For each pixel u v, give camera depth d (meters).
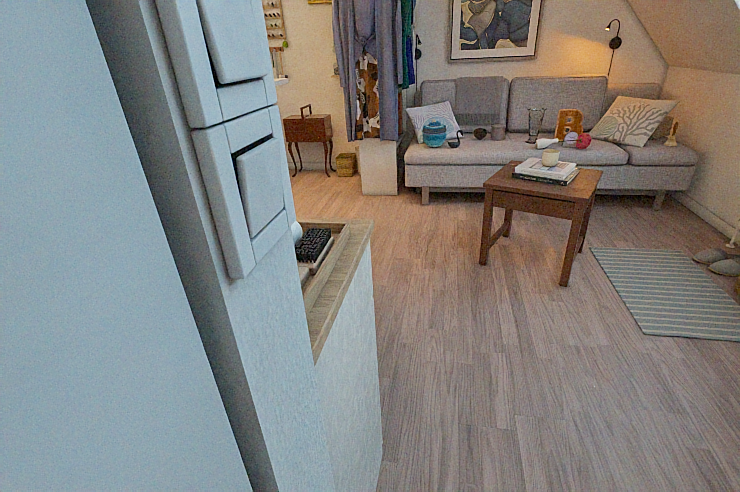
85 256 0.142
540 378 1.477
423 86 3.277
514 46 3.252
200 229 0.196
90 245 0.144
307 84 3.744
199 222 0.194
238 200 0.207
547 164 2.004
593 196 2.123
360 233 0.741
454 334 1.721
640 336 1.652
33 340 0.126
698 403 1.345
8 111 0.116
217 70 0.181
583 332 1.691
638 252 2.260
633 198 3.003
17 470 0.122
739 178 2.321
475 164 2.845
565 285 1.992
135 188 0.164
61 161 0.132
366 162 3.232
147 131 0.175
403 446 1.256
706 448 1.201
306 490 0.366
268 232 0.244
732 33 2.146
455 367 1.548
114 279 0.155
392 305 1.933
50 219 0.129
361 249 0.694
